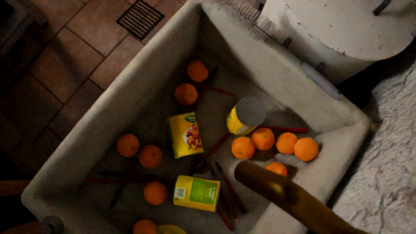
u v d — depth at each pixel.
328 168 0.531
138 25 1.428
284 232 0.509
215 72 0.744
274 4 0.641
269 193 0.190
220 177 0.699
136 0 1.457
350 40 0.534
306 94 0.594
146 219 0.669
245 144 0.658
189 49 0.724
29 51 1.375
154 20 1.437
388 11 0.542
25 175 1.111
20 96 1.324
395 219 0.342
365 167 0.508
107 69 1.371
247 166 0.225
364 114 0.541
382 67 0.756
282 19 0.618
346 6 0.537
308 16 0.543
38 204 0.479
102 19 1.427
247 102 0.635
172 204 0.680
